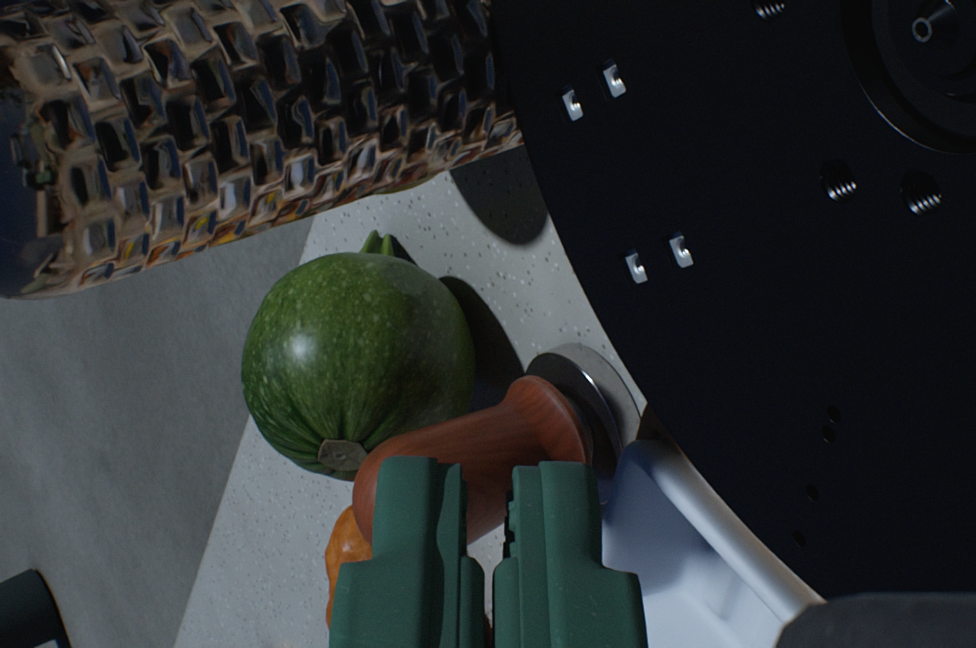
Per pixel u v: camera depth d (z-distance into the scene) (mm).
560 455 518
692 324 369
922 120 297
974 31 270
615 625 166
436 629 166
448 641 164
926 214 296
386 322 553
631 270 386
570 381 533
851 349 324
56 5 364
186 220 368
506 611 170
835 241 318
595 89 370
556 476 191
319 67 375
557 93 386
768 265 338
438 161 414
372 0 385
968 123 287
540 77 388
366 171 396
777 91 318
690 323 369
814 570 360
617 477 456
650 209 368
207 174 365
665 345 381
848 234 314
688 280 364
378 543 181
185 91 357
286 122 373
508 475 507
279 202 384
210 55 362
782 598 408
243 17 369
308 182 386
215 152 363
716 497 435
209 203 369
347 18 380
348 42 380
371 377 548
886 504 331
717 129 338
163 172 358
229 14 368
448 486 189
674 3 336
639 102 358
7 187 340
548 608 170
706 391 373
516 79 398
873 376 322
